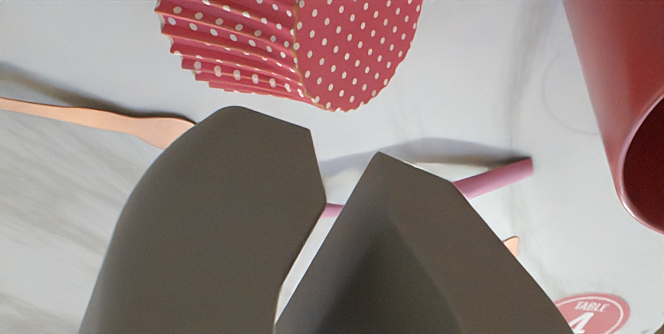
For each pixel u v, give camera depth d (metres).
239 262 0.099
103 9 0.260
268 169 0.120
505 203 0.375
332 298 0.141
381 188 0.136
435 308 0.119
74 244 0.350
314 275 0.159
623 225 0.404
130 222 0.096
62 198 0.326
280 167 0.122
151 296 0.088
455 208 0.142
